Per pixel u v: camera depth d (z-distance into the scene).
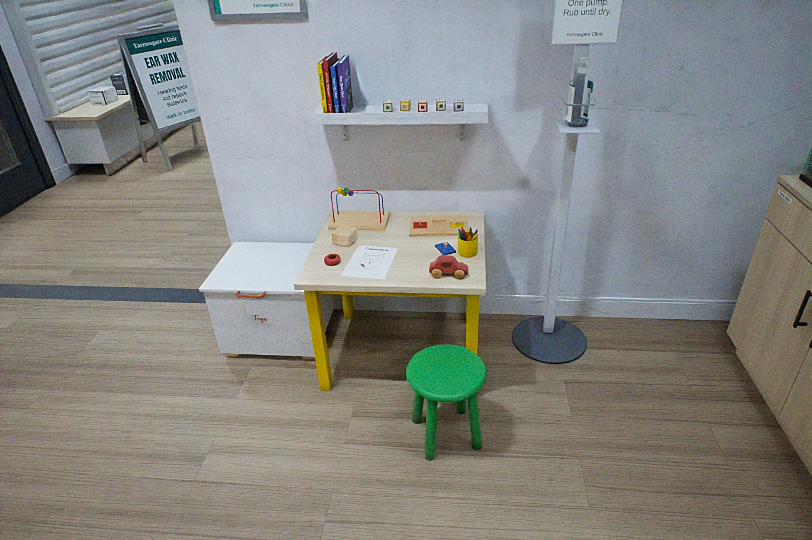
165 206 3.562
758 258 1.883
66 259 3.014
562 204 1.977
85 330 2.452
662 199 2.089
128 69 3.863
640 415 1.901
